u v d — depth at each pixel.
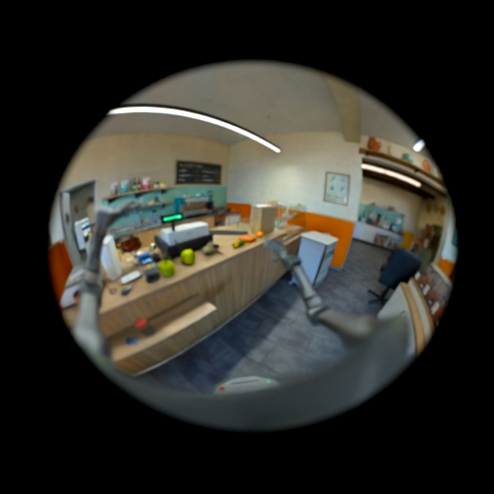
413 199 2.491
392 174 2.036
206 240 1.074
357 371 0.051
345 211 2.036
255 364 0.838
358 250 3.563
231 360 0.867
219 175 3.204
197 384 0.548
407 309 0.527
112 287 0.464
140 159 1.526
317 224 2.466
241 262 1.145
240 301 1.336
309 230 2.610
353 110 0.519
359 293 1.705
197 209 2.829
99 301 0.216
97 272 0.258
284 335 1.169
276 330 1.240
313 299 0.547
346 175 1.758
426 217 1.907
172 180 2.313
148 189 1.820
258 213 1.425
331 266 2.513
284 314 1.468
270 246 0.806
